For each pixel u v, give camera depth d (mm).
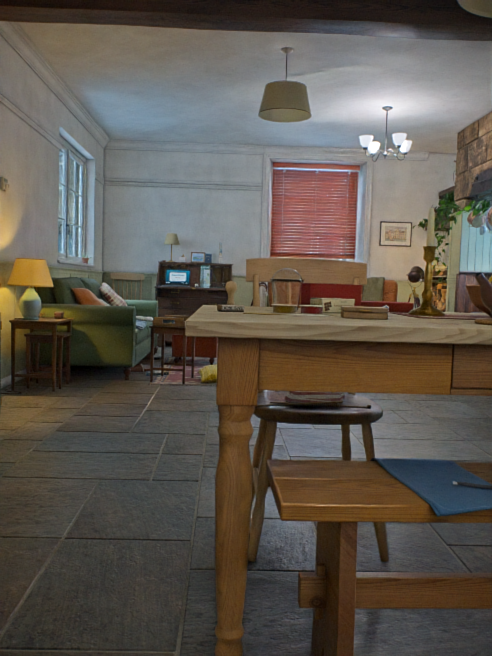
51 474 2732
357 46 4922
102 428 3608
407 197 8676
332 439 3515
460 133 7419
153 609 1633
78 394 4652
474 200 7234
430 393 1330
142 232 8607
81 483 2625
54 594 1695
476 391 1332
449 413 4361
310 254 8958
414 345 1322
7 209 4873
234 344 1293
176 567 1878
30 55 5186
